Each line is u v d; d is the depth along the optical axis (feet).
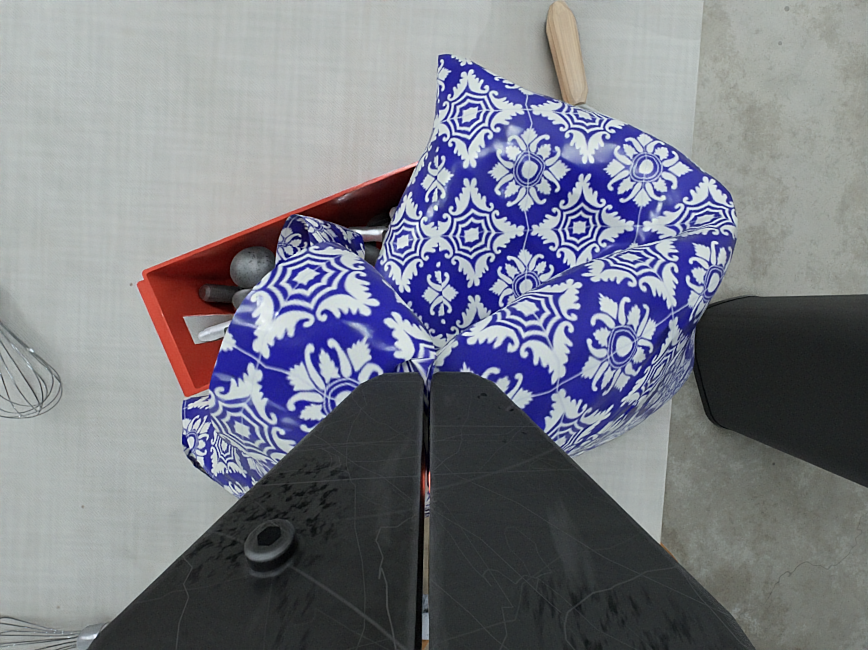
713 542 4.054
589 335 0.402
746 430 3.508
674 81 1.079
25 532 1.088
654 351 0.467
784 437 3.089
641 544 0.166
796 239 3.957
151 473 1.089
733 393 3.518
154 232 1.066
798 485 4.051
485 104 0.610
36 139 1.051
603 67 1.074
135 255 1.067
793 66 3.893
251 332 0.361
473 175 0.609
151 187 1.061
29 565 1.092
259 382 0.365
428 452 0.294
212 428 0.806
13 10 1.038
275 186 1.068
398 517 0.177
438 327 0.666
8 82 1.044
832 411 2.615
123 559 1.097
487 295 0.664
